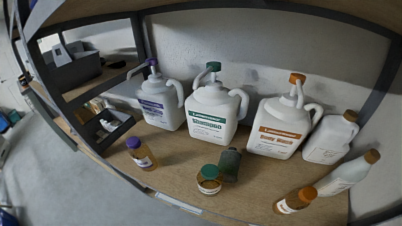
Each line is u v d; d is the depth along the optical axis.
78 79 0.468
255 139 0.450
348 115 0.316
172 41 0.555
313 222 0.253
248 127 0.637
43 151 1.166
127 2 0.272
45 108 0.858
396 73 0.213
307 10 0.285
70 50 0.670
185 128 0.650
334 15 0.255
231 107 0.433
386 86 0.263
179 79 0.672
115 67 0.630
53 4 0.073
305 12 0.291
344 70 0.354
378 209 0.143
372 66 0.289
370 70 0.301
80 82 0.481
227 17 0.417
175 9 0.433
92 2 0.182
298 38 0.369
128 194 0.904
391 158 0.196
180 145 0.566
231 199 0.369
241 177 0.433
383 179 0.191
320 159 0.415
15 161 0.927
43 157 1.092
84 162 1.127
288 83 0.478
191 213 0.728
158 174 0.453
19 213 0.421
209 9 0.419
